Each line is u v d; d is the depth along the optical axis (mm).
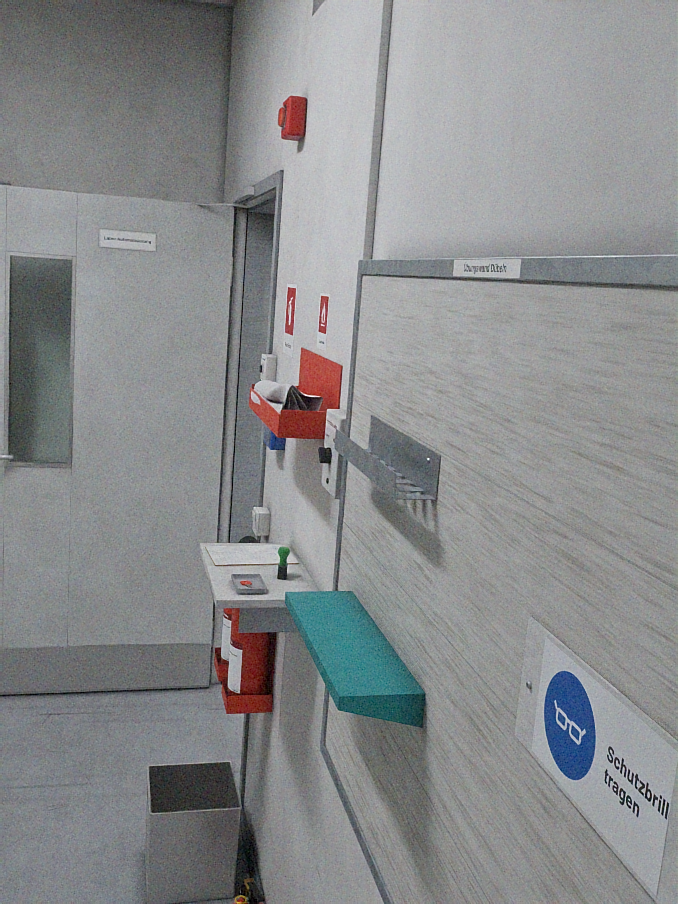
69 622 3841
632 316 758
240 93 3718
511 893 947
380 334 1476
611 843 758
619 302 778
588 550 816
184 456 3820
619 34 885
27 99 3939
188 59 4060
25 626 3800
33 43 3902
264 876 2638
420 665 1241
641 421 740
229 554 2262
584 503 825
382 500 1437
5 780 3225
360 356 1591
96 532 3794
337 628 1421
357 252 1827
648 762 710
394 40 1622
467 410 1104
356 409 1607
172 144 4114
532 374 935
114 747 3501
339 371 1927
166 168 4128
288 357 2518
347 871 1760
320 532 2072
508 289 999
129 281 3627
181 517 3868
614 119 890
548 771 870
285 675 2423
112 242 3579
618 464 772
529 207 1068
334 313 2004
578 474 837
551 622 879
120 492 3785
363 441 1556
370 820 1448
